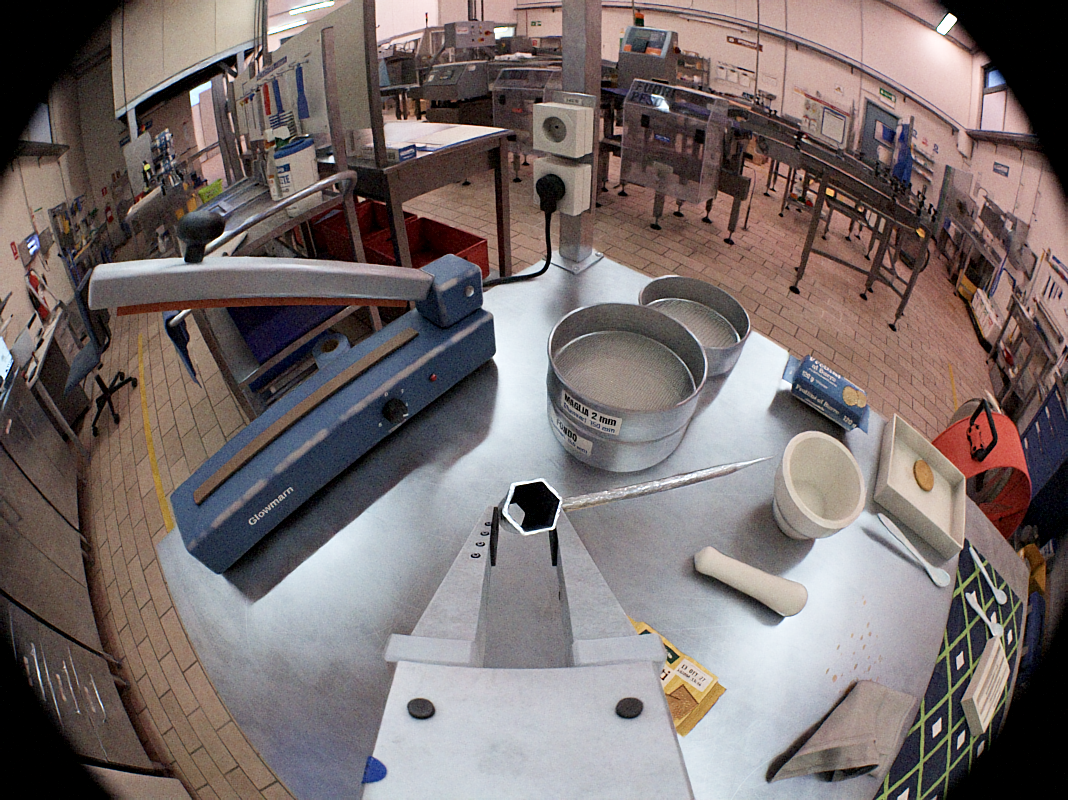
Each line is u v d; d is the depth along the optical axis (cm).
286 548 35.5
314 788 18.8
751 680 26.5
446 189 312.9
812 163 167.9
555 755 6.1
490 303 59.9
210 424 154.8
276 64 73.0
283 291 28.7
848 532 34.8
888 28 189.6
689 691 24.9
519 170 341.4
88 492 119.6
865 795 11.4
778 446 43.1
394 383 40.8
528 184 314.3
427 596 33.5
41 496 63.0
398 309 151.8
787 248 261.0
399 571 35.0
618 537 37.2
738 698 25.5
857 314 210.2
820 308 209.9
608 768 5.7
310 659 28.3
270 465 33.7
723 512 38.2
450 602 13.0
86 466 130.6
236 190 127.8
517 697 7.9
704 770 21.1
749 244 257.2
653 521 38.1
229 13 230.2
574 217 60.9
